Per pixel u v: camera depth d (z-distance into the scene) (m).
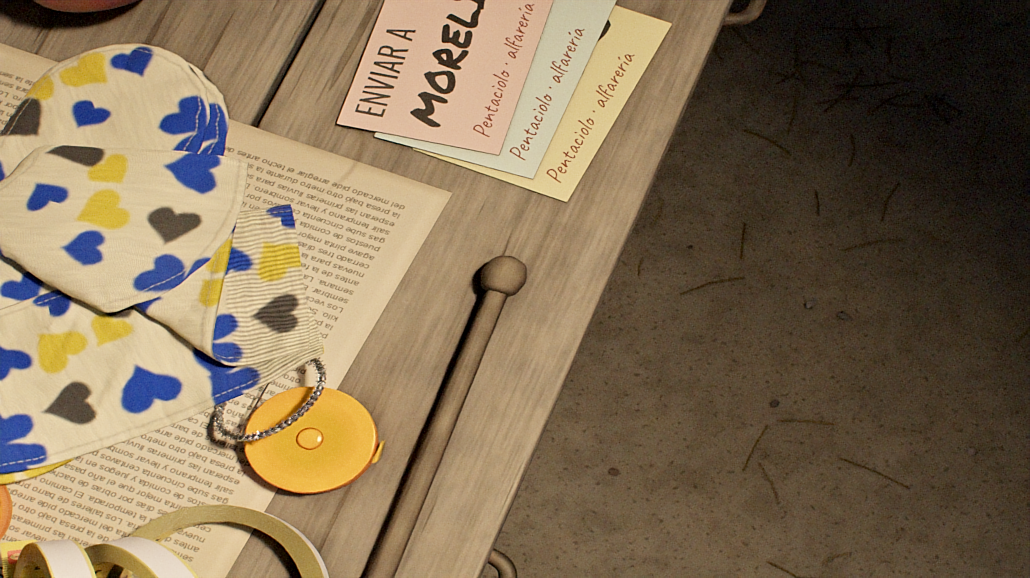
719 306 1.406
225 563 0.495
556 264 0.529
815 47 1.498
